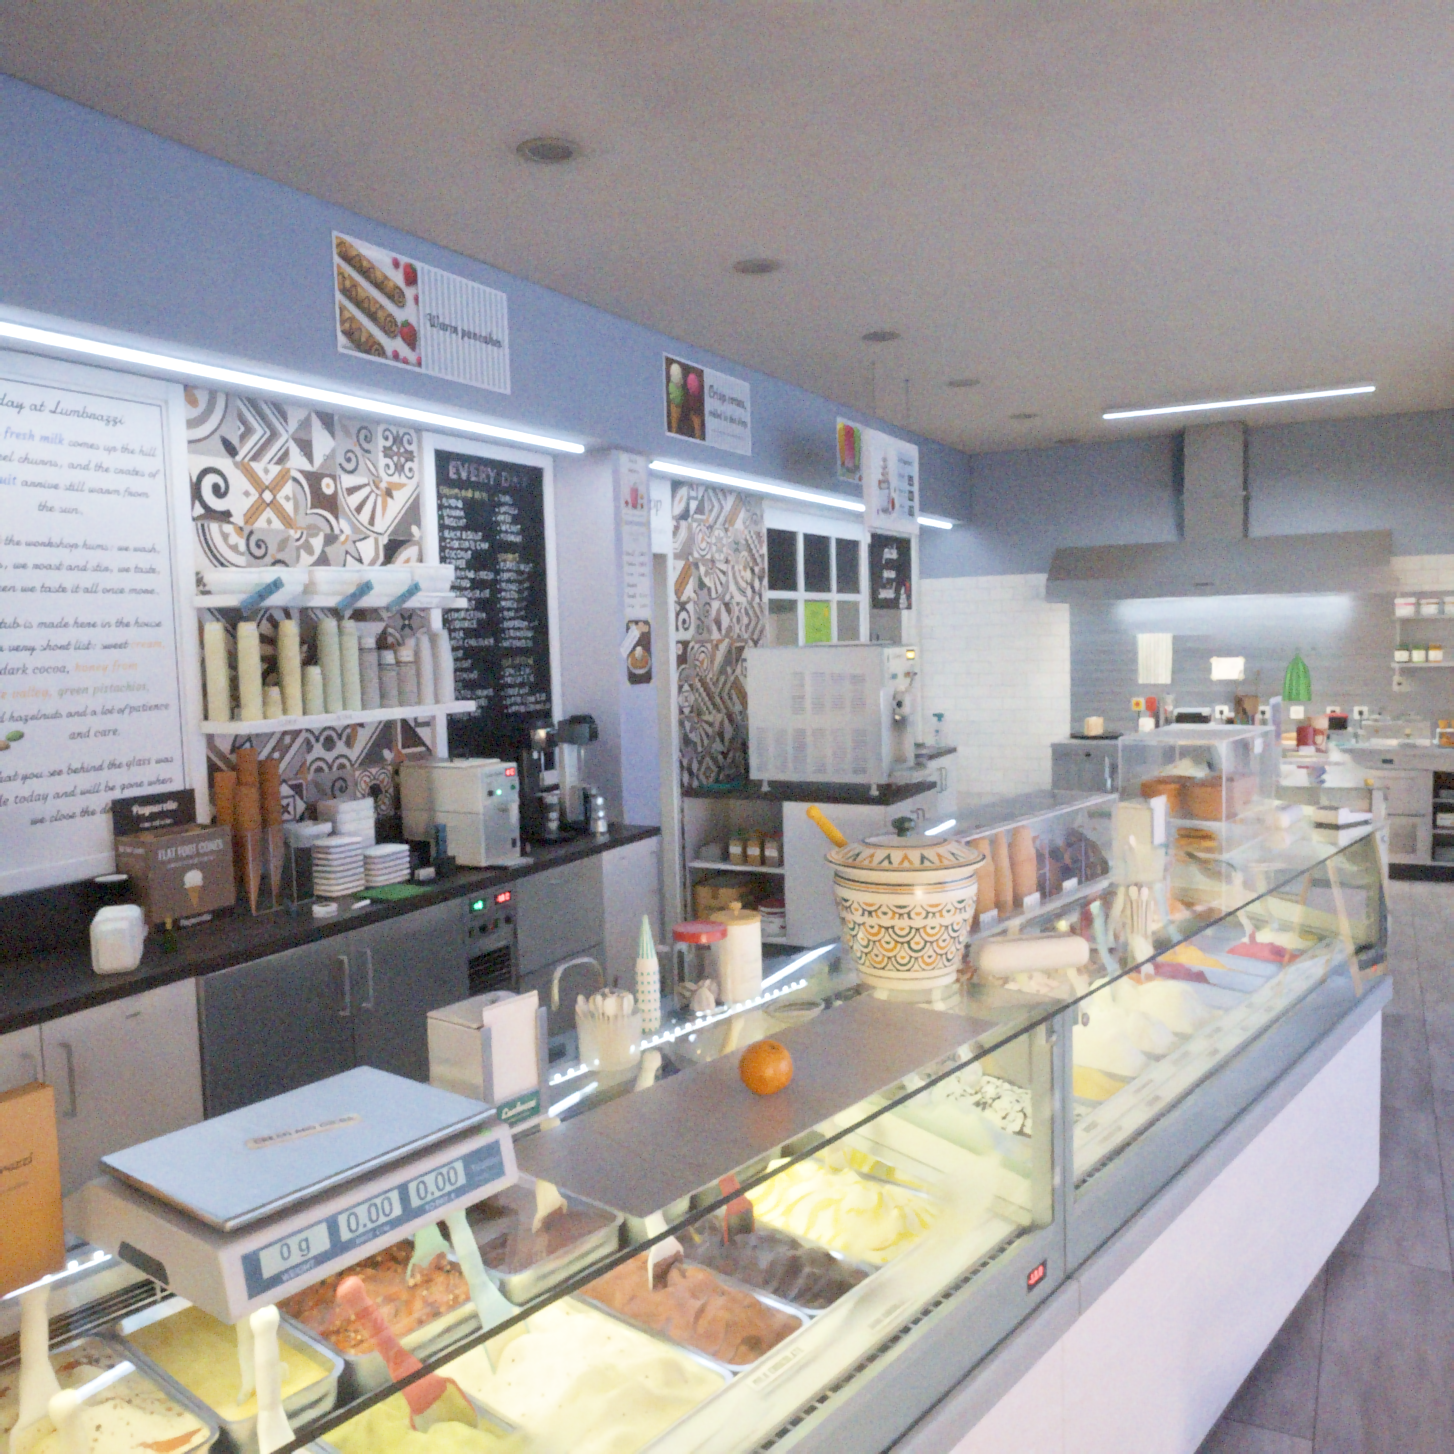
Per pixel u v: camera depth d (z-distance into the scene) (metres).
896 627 10.356
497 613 5.361
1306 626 8.955
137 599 3.806
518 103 3.229
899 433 8.553
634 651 5.723
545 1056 1.526
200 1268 1.080
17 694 3.473
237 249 3.595
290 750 4.361
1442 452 8.476
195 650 3.976
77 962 3.411
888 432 8.362
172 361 3.561
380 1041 4.016
